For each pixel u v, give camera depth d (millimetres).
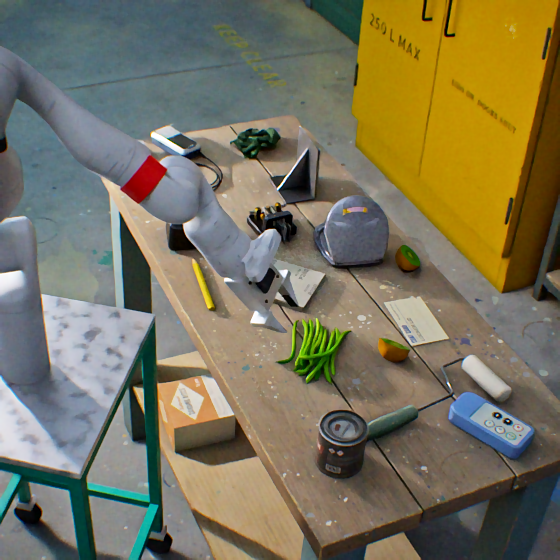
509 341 3118
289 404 1567
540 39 2755
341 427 1435
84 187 3704
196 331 1699
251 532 2180
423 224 3638
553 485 1609
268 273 1509
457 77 3201
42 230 3458
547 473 1507
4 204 1397
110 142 1289
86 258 3338
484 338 1728
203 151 2199
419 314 1768
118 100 4301
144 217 1972
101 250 3382
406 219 3658
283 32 5030
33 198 3623
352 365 1651
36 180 3726
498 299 3295
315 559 1466
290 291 1590
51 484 2290
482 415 1530
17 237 1552
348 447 1404
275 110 4305
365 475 1454
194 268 1832
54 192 3664
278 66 4683
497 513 1676
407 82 3505
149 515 2222
